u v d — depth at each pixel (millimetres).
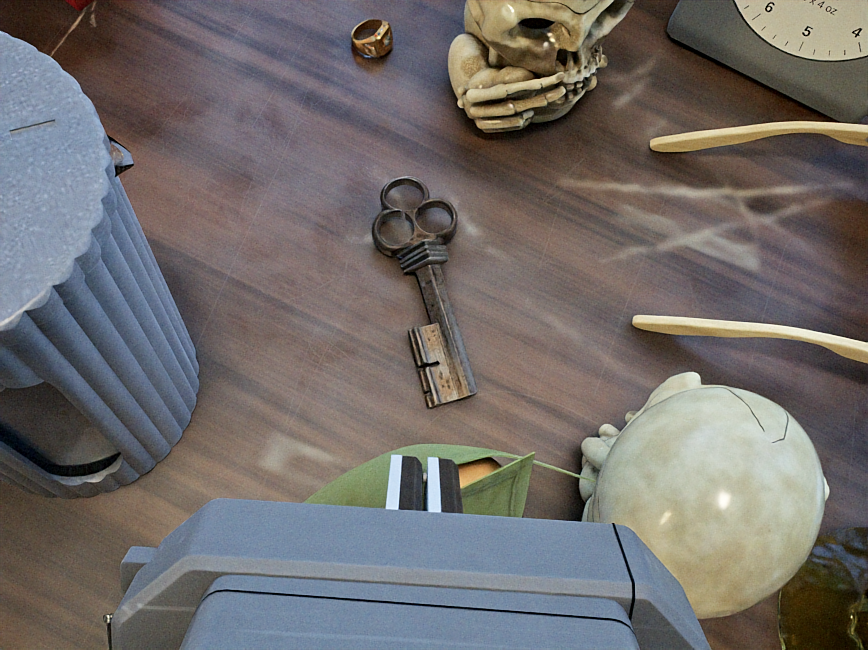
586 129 528
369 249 484
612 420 462
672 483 326
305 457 439
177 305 461
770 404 350
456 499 224
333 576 168
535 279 488
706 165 527
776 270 506
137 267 309
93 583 407
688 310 490
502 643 154
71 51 511
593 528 188
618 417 463
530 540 182
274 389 450
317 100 516
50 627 399
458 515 189
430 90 527
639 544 187
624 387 470
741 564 319
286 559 169
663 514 325
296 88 518
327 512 186
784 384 480
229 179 491
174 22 526
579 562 175
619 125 531
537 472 448
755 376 480
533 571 171
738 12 522
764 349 486
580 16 442
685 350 481
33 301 245
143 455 404
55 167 261
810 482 331
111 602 405
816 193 528
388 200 497
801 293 502
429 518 187
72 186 259
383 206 482
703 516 319
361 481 306
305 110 513
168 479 428
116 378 327
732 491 319
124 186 483
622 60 550
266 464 435
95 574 409
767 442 329
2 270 247
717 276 500
